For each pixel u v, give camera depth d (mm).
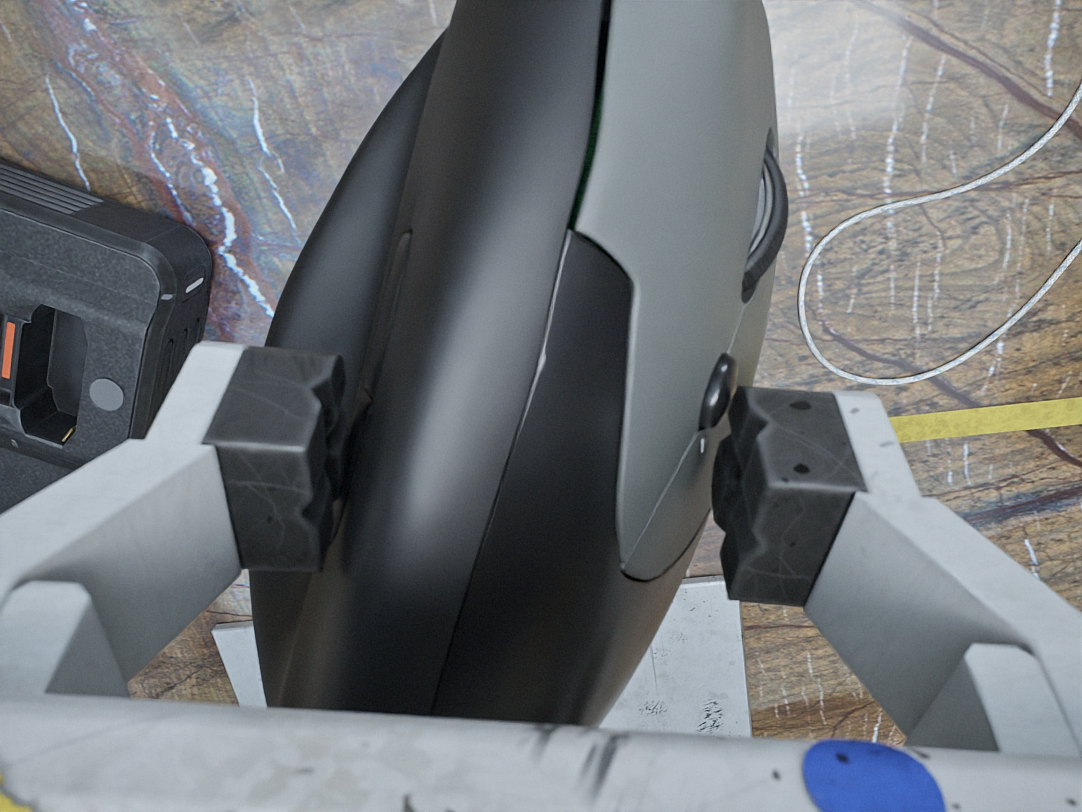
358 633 81
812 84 404
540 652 86
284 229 447
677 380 88
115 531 74
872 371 457
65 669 63
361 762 50
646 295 81
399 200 121
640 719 550
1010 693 66
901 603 81
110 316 406
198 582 86
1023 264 430
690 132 80
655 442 88
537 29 77
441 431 77
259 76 418
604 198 77
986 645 69
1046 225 422
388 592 80
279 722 52
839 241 432
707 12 78
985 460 473
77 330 440
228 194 442
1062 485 476
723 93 81
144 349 412
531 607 84
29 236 400
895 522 80
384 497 79
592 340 80
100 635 68
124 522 74
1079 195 416
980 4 386
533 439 80
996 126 406
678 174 80
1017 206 419
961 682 68
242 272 458
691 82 79
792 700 547
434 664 82
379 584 80
